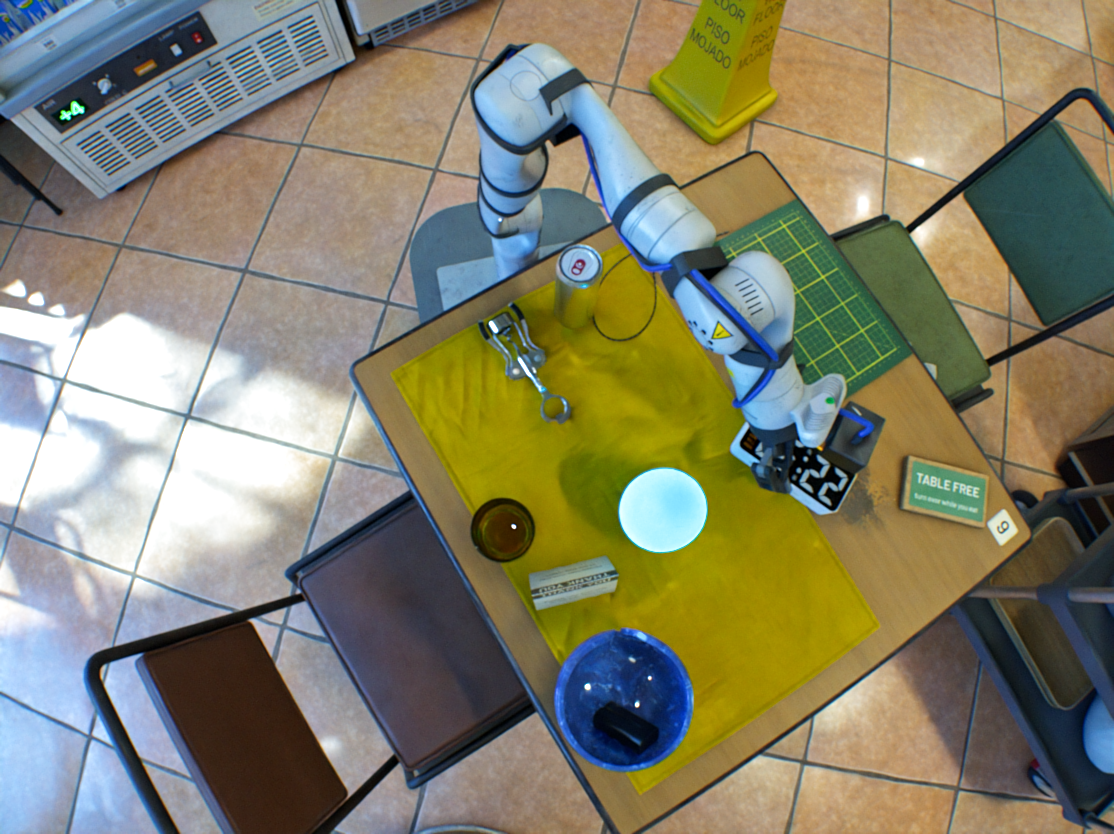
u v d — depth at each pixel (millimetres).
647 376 834
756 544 785
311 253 1660
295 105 1775
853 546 786
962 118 1800
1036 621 1264
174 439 1541
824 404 629
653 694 726
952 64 1854
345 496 1513
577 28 1847
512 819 1351
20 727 1366
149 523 1493
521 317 825
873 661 753
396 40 1833
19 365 1586
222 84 1724
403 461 806
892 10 1903
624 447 812
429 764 993
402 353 839
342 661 991
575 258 713
